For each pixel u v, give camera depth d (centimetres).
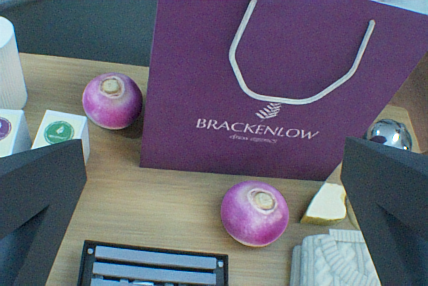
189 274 40.4
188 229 49.6
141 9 101.5
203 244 48.8
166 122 45.6
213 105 43.4
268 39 36.0
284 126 46.6
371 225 7.4
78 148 8.5
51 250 7.3
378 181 7.1
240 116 45.0
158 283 41.9
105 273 38.8
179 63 38.3
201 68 38.9
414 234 6.6
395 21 34.0
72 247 45.3
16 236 6.8
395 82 40.7
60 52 96.1
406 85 223.1
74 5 87.2
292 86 41.2
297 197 55.2
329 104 43.5
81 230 46.8
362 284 43.5
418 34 35.2
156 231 48.6
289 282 47.9
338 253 45.5
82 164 8.8
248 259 48.8
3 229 5.8
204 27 34.8
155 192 51.6
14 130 44.1
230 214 45.9
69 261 44.3
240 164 53.2
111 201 49.7
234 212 45.6
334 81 40.6
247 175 55.6
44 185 7.1
